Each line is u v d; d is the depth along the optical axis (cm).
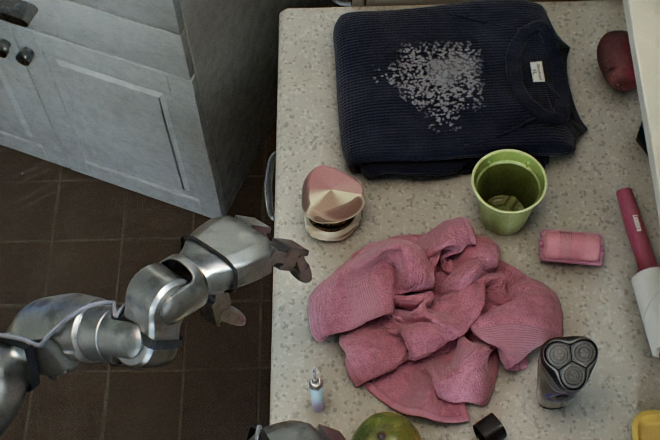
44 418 233.9
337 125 160.3
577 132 156.6
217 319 122.0
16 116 251.2
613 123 158.9
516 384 140.6
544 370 129.6
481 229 151.4
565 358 126.2
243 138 249.5
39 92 237.5
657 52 100.0
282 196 155.0
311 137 159.5
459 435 137.7
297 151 158.4
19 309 246.2
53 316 119.8
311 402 140.4
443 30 161.9
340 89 158.9
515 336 137.5
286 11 170.7
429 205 153.5
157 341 113.1
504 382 140.8
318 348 143.8
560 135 153.2
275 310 147.3
